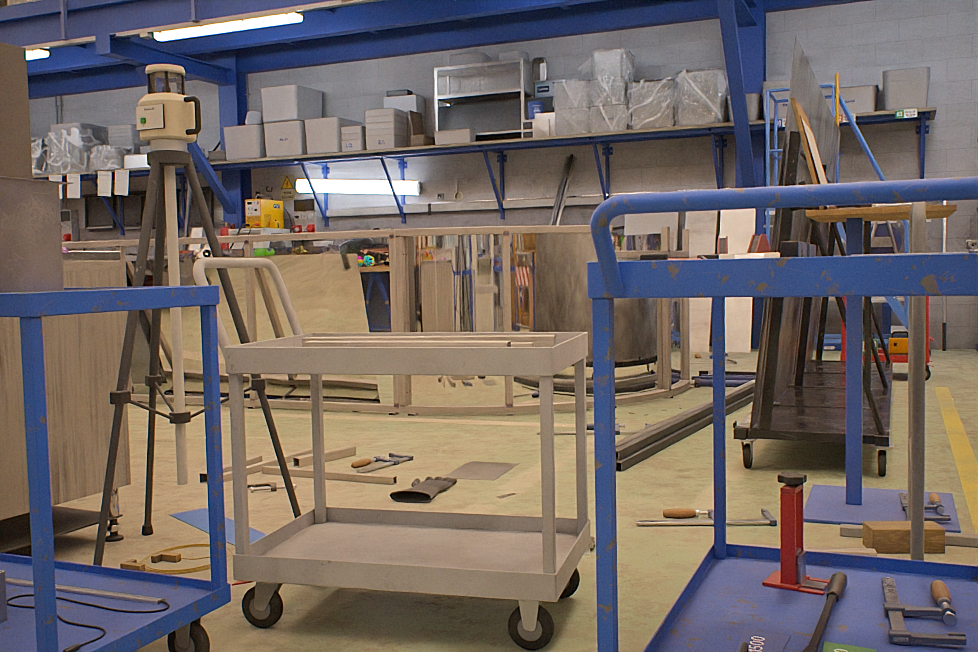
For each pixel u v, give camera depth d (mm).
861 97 8472
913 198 1059
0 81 4186
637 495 3443
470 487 3624
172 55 10452
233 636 2188
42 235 2055
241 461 2168
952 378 6594
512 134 10109
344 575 2114
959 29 8557
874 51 8836
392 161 10823
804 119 3201
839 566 2126
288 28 9947
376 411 5512
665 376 5898
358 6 9616
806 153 2971
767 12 9144
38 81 12651
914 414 2119
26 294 1564
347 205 11085
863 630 1760
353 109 10972
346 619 2280
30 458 1592
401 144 10291
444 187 10597
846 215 2959
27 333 1576
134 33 9490
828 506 3186
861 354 3159
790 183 3681
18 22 10166
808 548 2631
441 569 2056
